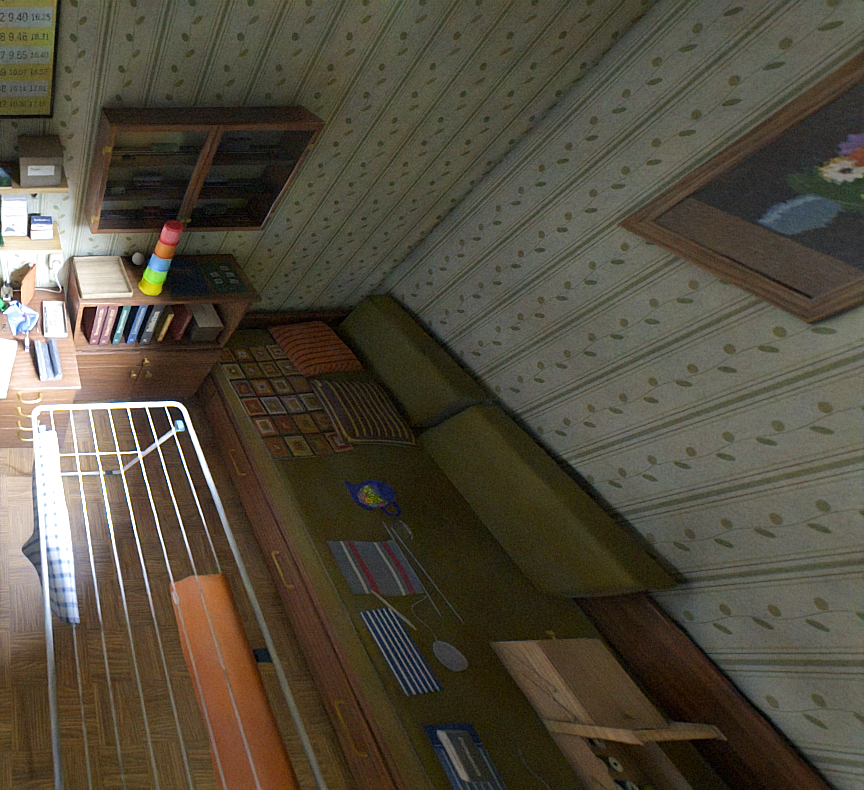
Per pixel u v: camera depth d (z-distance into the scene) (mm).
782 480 989
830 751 938
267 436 1723
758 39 1006
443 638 1253
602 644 1131
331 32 1188
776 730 1005
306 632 1498
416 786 1090
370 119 1392
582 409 1332
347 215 1705
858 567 902
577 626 1275
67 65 1228
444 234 1739
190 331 1934
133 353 1907
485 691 1169
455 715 1134
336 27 1178
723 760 1060
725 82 1054
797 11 956
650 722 1023
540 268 1428
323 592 1402
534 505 1335
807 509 959
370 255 1890
